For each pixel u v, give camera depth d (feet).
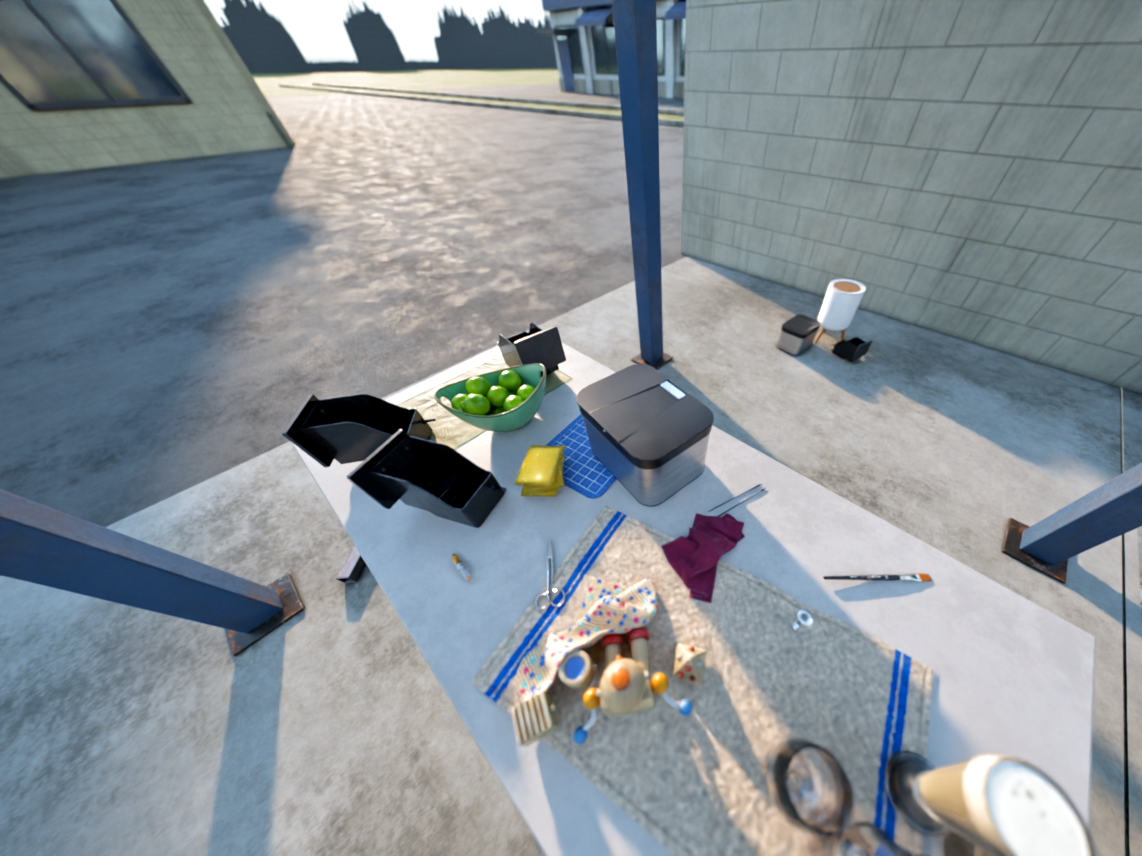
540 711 1.496
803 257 9.669
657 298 6.733
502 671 1.744
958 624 1.890
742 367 7.710
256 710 3.670
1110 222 6.059
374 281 10.827
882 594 1.998
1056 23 5.310
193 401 7.029
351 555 4.641
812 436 6.292
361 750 3.453
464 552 2.181
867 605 1.958
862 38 6.642
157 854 3.006
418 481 2.389
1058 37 5.366
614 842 1.370
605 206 16.250
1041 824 0.981
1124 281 6.338
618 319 9.165
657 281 6.492
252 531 5.072
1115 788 3.247
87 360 8.019
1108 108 5.445
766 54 7.666
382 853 3.003
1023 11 5.425
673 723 1.604
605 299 9.934
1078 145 5.813
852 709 1.635
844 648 1.804
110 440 6.312
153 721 3.613
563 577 2.059
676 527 2.290
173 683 3.834
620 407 2.246
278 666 3.937
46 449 6.173
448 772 3.343
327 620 4.259
